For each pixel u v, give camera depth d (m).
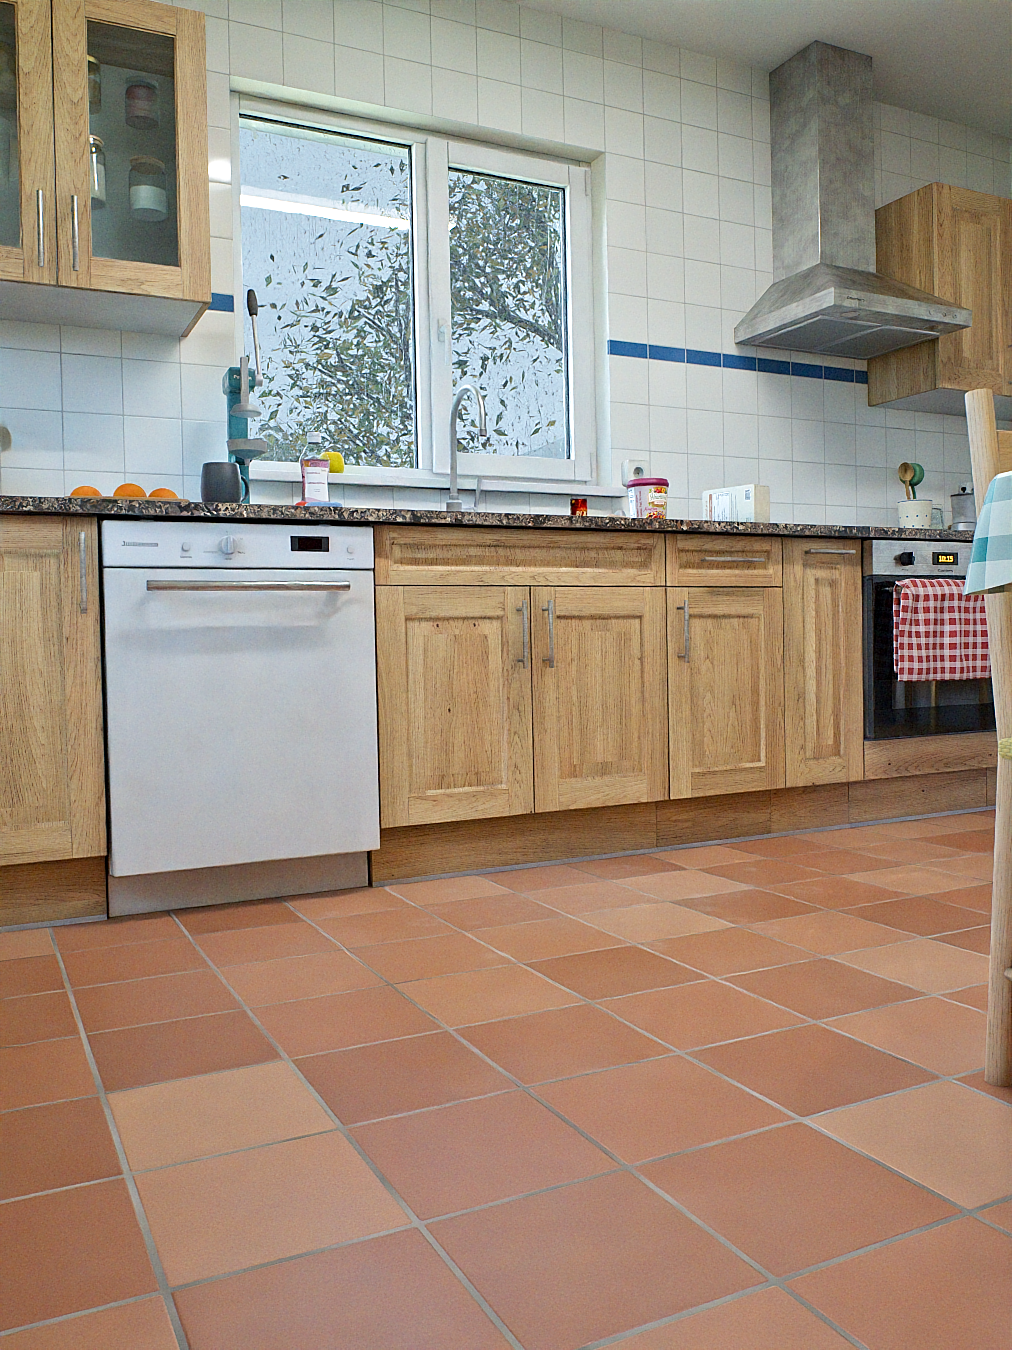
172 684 2.352
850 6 3.396
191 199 2.614
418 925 2.282
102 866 2.373
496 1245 1.064
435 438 3.328
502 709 2.731
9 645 2.226
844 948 2.047
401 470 3.305
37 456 2.778
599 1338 0.917
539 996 1.811
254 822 2.435
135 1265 1.039
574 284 3.534
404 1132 1.316
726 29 3.518
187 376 2.940
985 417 1.404
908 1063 1.492
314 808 2.495
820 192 3.595
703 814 3.078
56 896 2.333
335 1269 1.028
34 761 2.251
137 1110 1.392
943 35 3.570
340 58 3.112
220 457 2.982
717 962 1.978
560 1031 1.647
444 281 3.333
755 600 3.066
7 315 2.701
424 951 2.089
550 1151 1.259
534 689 2.761
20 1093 1.450
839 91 3.626
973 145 4.240
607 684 2.858
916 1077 1.444
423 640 2.628
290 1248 1.065
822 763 3.184
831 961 1.968
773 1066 1.494
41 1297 0.989
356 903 2.486
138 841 2.326
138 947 2.153
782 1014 1.698
